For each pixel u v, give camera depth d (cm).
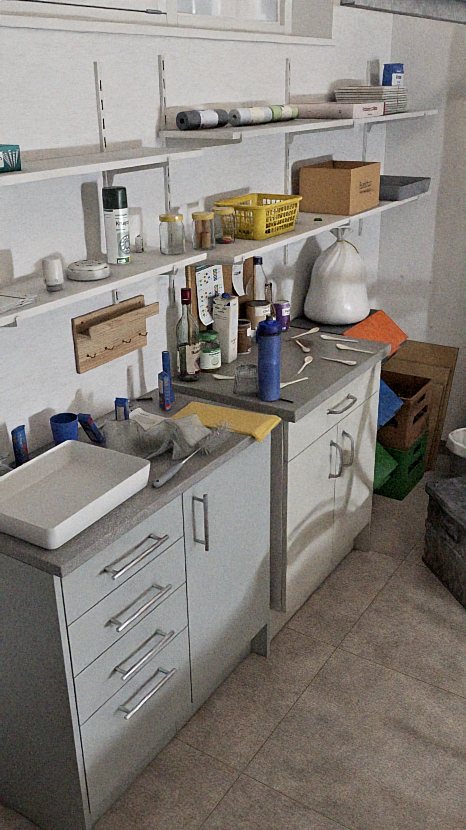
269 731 231.5
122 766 196.7
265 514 236.8
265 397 232.8
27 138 184.2
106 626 178.3
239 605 234.5
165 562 194.1
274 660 259.8
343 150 326.5
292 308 316.7
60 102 190.5
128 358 233.4
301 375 253.3
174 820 204.1
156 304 228.2
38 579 162.6
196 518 202.5
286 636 270.9
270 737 229.3
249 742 227.8
